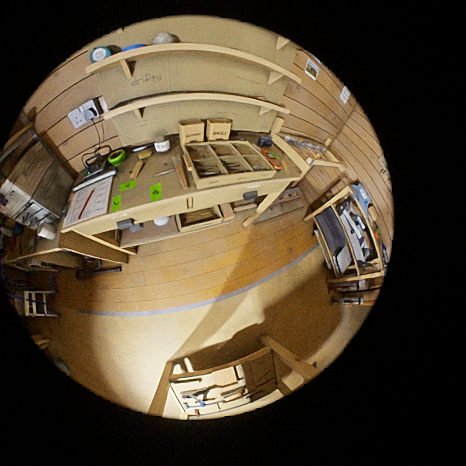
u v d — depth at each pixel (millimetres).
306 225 1163
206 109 411
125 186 422
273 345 462
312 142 614
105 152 503
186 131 432
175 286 938
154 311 824
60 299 719
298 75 197
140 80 233
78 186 409
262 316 759
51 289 701
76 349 431
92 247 597
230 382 311
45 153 264
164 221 840
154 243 1121
